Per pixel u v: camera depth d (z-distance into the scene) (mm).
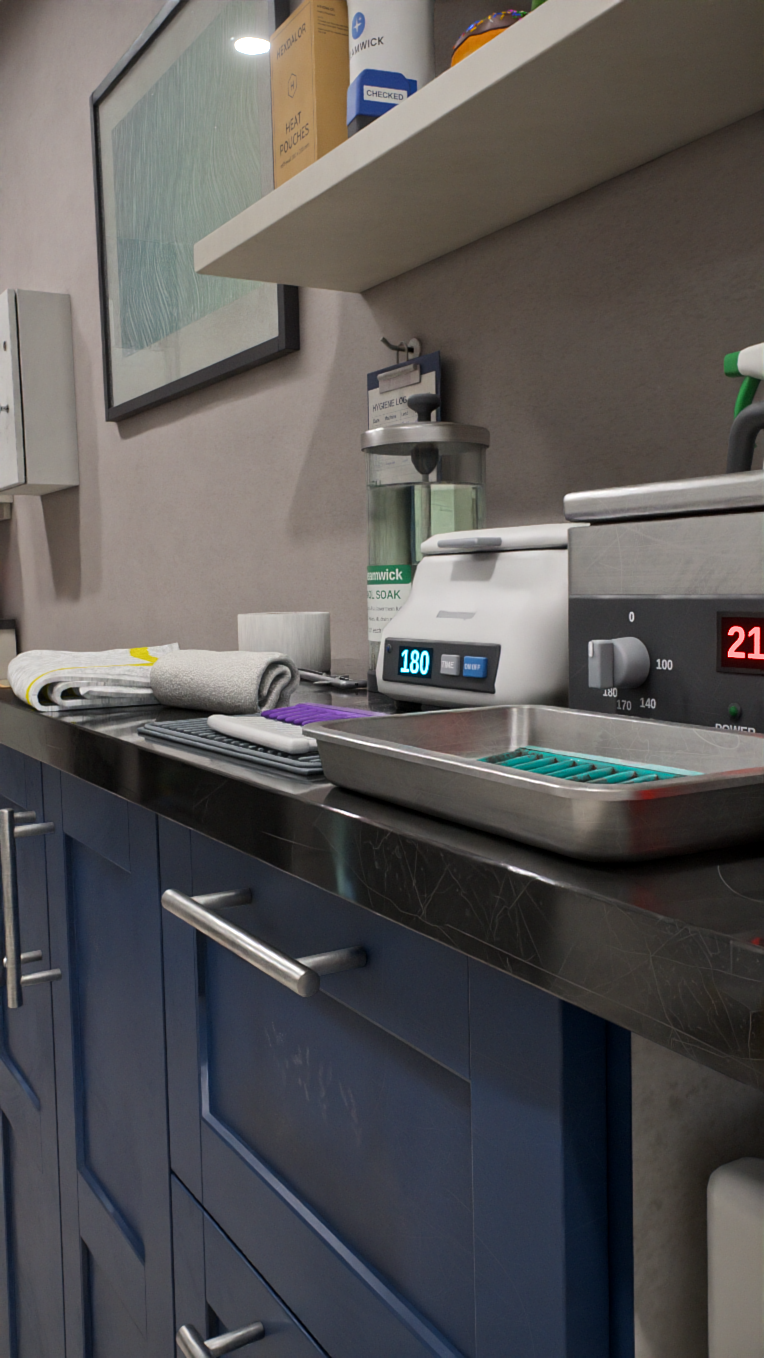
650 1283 440
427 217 1183
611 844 401
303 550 1668
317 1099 615
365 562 1519
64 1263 1063
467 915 435
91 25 2281
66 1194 1044
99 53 2254
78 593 2620
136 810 816
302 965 519
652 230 1047
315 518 1630
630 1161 431
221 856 689
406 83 1101
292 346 1626
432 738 619
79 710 961
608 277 1099
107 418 2292
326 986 583
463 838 456
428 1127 521
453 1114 502
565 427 1164
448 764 458
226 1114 726
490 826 453
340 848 517
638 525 621
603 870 402
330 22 1248
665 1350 446
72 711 954
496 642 786
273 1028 657
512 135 972
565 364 1158
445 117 931
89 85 2316
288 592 1718
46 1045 1075
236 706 879
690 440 1023
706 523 580
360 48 1153
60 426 2530
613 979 367
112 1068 926
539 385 1194
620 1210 438
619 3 758
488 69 876
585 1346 440
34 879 1076
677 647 595
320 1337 614
